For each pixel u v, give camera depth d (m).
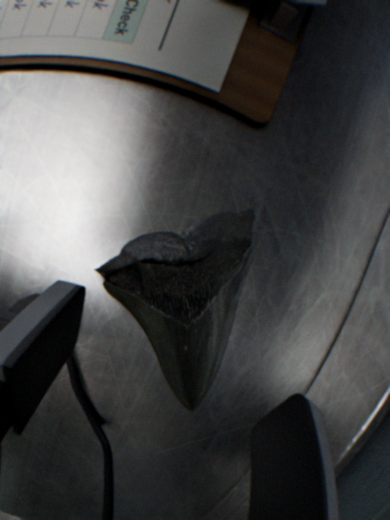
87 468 0.202
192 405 0.138
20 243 0.109
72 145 0.063
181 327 0.106
